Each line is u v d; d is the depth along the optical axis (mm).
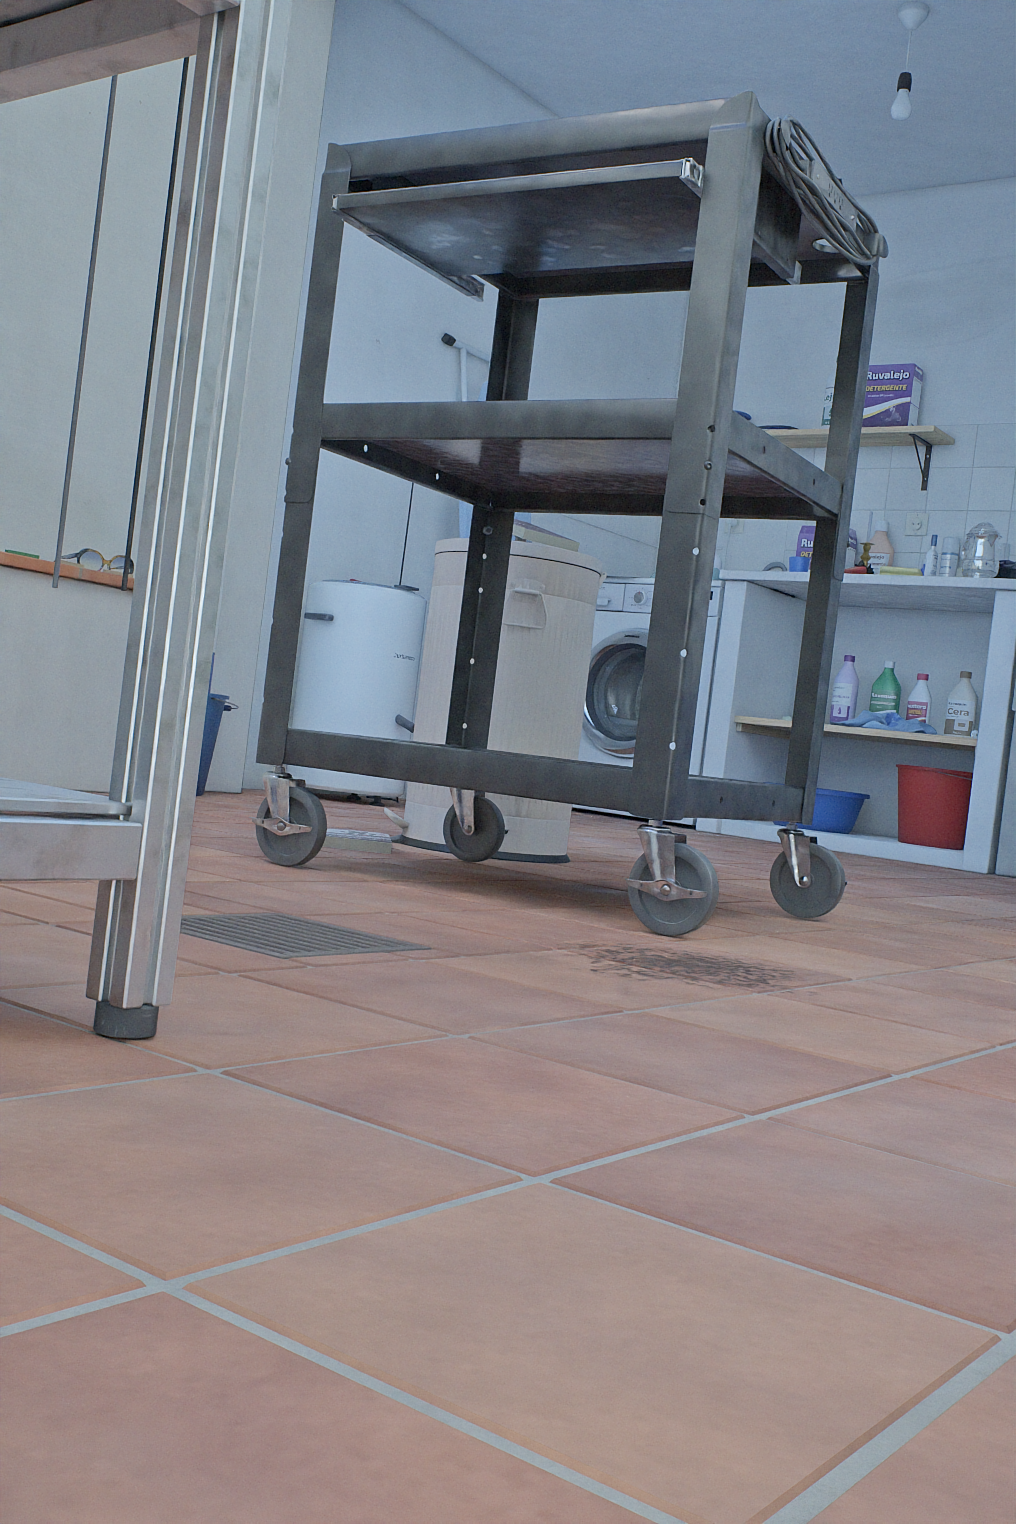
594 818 5060
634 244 2142
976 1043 1351
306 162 3940
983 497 5147
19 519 3588
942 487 5235
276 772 2206
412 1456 455
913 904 2937
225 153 945
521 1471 454
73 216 3621
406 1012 1170
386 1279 598
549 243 2180
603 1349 554
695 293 1895
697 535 1880
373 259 4464
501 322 2672
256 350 3867
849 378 2380
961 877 4126
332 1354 525
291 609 2196
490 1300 589
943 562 5139
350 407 2162
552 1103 929
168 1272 579
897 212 5400
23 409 3566
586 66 4711
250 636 3953
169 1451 441
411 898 1973
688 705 1904
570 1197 738
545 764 1975
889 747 5291
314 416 2190
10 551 3103
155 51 1024
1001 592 4507
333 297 2183
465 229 2163
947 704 5014
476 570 2685
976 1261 714
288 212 3907
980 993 1704
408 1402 497
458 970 1427
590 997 1350
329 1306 564
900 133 4920
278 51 971
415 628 4195
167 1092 845
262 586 3969
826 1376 554
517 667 2804
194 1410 468
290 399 4253
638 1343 564
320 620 4138
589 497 2598
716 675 5058
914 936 2280
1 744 3113
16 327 3528
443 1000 1243
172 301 964
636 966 1596
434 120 4616
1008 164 5059
